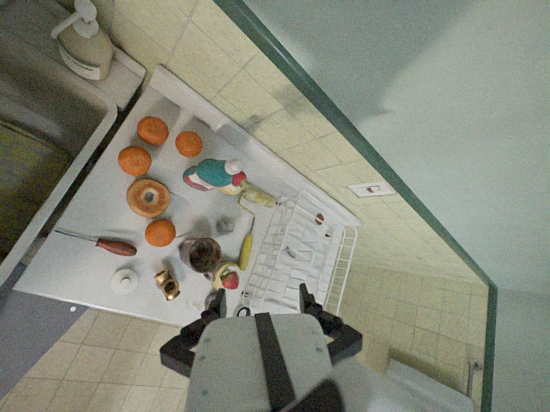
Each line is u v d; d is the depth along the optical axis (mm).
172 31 439
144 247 558
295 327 196
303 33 369
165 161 594
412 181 613
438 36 313
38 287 450
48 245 461
